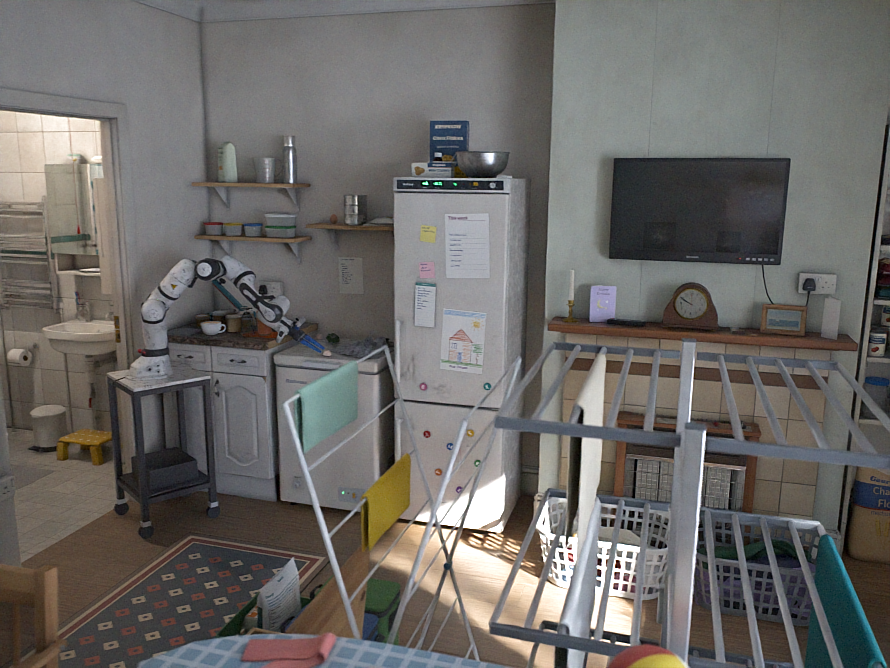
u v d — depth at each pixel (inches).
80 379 199.26
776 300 133.45
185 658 53.78
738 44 127.65
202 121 173.52
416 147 161.26
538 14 149.10
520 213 144.89
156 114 158.20
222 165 167.51
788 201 129.93
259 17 165.75
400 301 142.64
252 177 173.76
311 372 152.81
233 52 169.33
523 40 150.84
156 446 165.37
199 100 171.93
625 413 142.10
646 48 131.89
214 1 165.42
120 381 144.92
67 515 156.01
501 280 136.23
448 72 156.33
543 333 160.85
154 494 146.40
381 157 163.93
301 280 175.07
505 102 154.13
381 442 153.63
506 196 133.18
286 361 153.74
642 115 134.12
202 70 172.27
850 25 122.47
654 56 131.80
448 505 147.75
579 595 61.61
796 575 116.52
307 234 172.44
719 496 134.86
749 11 126.26
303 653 53.93
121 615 120.40
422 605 124.45
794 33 124.96
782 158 125.81
